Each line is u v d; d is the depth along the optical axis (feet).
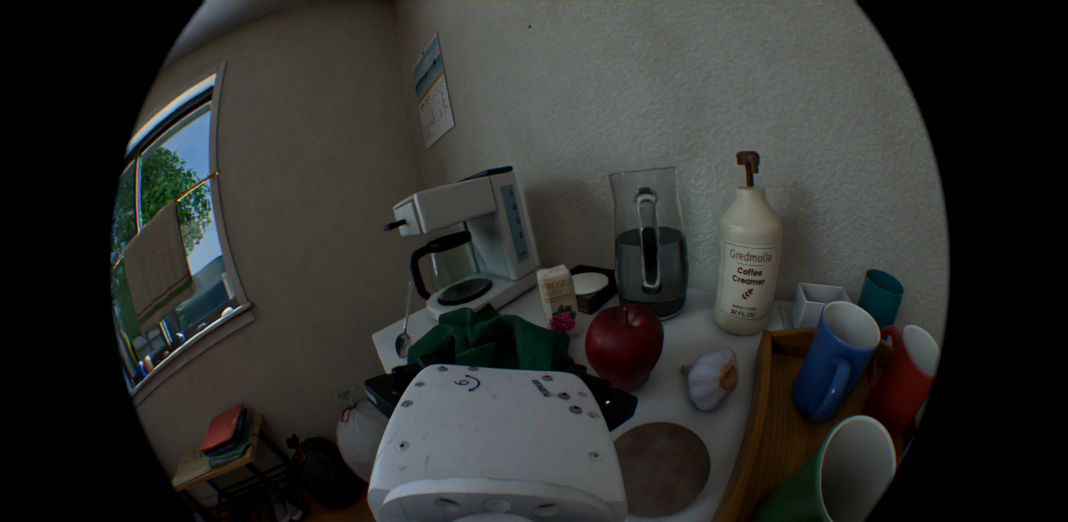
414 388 0.330
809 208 0.608
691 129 0.943
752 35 0.430
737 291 0.730
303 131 2.099
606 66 1.083
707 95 0.793
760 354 0.566
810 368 0.320
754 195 0.620
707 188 1.013
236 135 1.266
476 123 2.098
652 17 0.731
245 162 1.519
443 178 2.971
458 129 2.340
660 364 0.805
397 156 3.221
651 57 0.883
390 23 2.415
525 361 0.888
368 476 1.947
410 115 3.088
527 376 0.420
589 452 0.225
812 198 0.579
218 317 1.462
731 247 0.719
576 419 0.292
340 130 2.507
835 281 0.550
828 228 0.541
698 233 1.142
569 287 1.013
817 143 0.455
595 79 1.173
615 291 1.382
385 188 3.181
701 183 1.028
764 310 0.674
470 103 2.040
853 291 0.450
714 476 0.344
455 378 0.379
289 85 1.671
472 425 0.254
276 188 1.994
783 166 0.655
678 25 0.672
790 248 0.750
